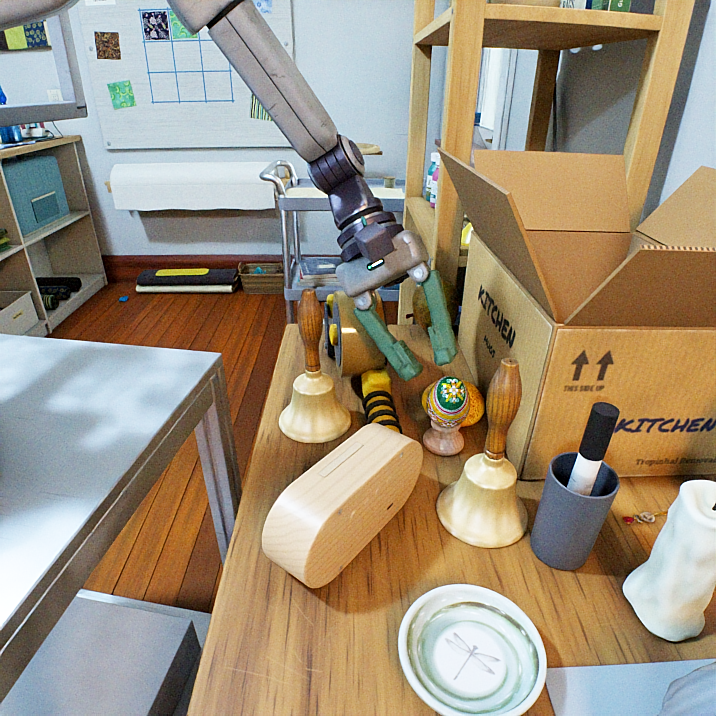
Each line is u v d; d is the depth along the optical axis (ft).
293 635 1.129
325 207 4.924
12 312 7.022
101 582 3.957
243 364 7.069
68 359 2.104
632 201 2.386
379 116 8.418
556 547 1.248
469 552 1.337
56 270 9.600
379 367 1.863
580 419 1.455
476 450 1.712
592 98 3.058
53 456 1.556
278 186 4.826
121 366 2.055
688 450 1.531
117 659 2.614
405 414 1.894
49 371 2.015
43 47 7.780
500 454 1.314
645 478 1.587
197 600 3.841
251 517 1.442
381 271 1.571
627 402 1.427
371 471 1.250
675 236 1.896
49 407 1.791
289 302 5.465
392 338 1.670
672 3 1.943
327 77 8.100
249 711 0.983
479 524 1.355
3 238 6.823
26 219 7.423
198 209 8.439
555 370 1.364
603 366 1.360
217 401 2.164
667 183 2.328
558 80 3.567
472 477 1.344
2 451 1.572
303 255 9.685
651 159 2.281
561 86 3.518
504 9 1.977
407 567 1.296
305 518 1.135
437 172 3.392
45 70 7.962
